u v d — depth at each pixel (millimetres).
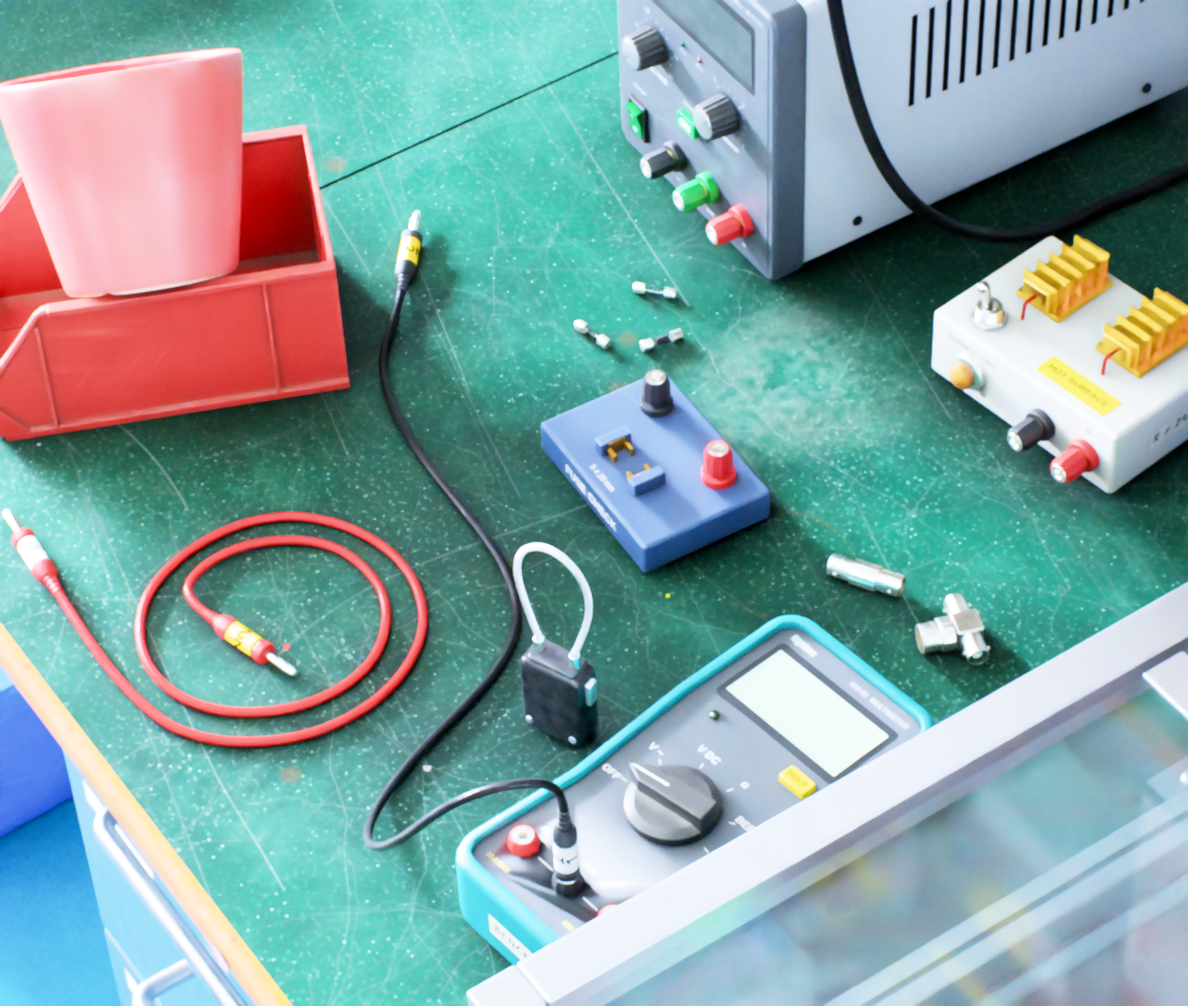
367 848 1378
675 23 1563
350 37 1738
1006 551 1478
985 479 1508
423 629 1454
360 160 1672
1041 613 1453
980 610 1455
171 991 1727
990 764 1216
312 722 1425
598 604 1465
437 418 1547
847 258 1611
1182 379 1490
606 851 1326
